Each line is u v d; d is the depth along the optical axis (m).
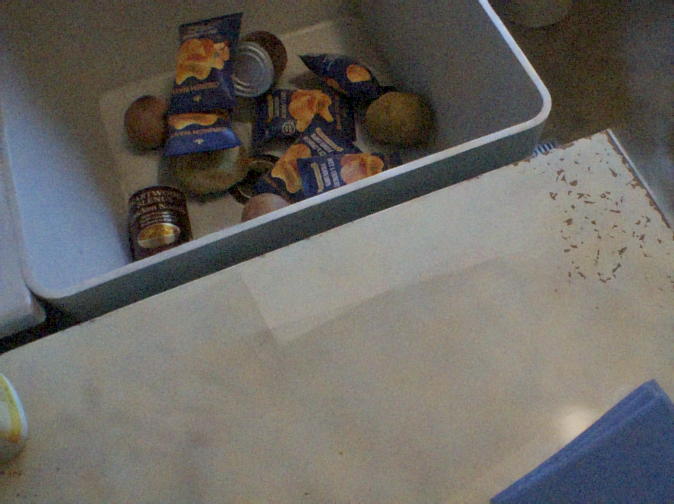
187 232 0.853
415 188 0.615
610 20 1.846
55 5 0.863
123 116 0.993
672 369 0.489
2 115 0.604
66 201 0.690
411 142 0.923
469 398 0.478
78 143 0.818
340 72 0.943
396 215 0.540
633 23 1.843
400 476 0.454
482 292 0.513
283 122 0.925
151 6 0.925
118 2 0.899
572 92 1.733
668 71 1.771
